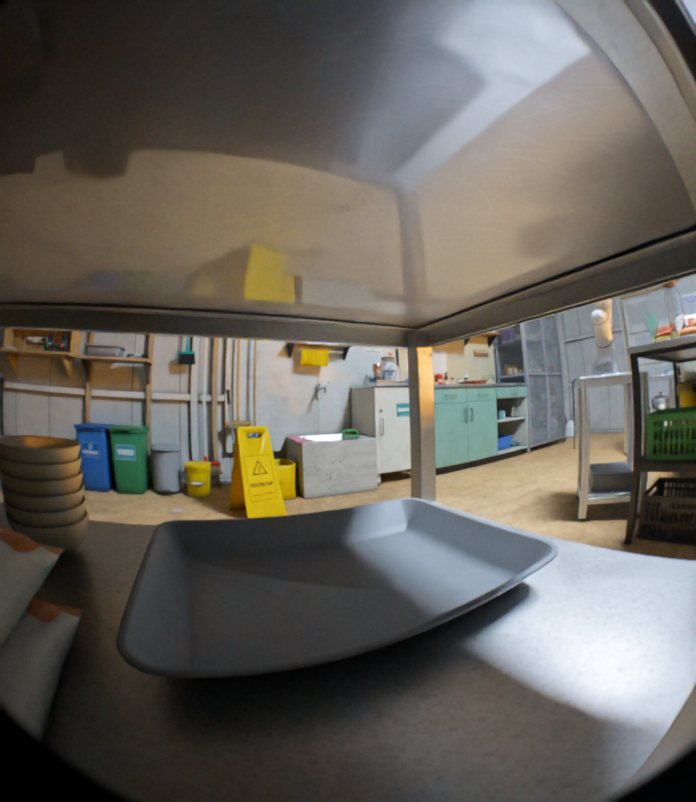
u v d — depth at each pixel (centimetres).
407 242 29.0
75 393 196.9
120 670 9.4
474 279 38.3
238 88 11.0
